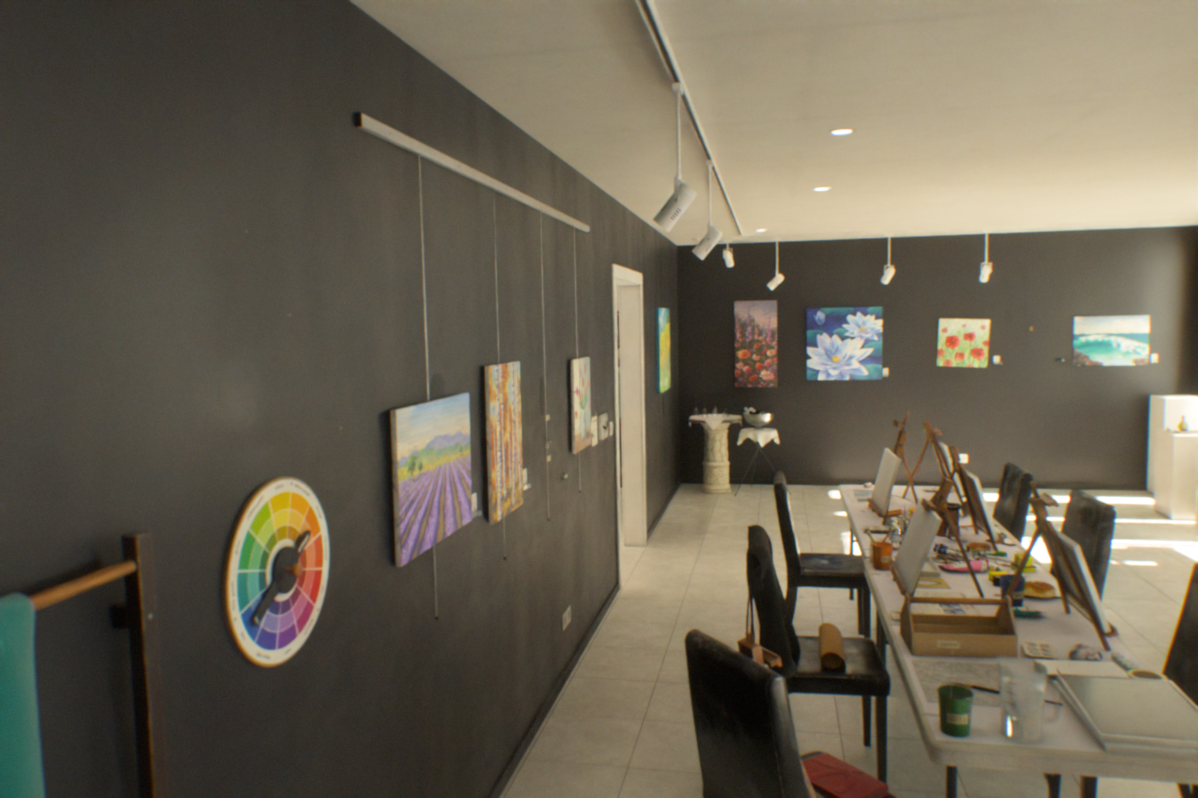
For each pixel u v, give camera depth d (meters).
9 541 1.267
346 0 2.268
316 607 2.085
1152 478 8.891
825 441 9.707
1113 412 9.090
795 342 9.679
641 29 2.559
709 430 9.380
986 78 3.170
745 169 4.977
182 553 1.635
